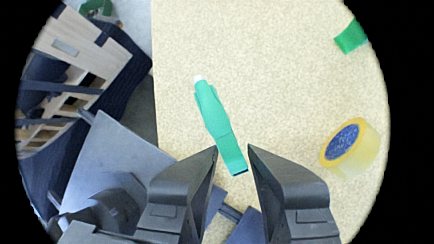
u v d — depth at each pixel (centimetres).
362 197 28.9
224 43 37.8
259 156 10.3
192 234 7.8
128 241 6.2
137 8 154.2
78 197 40.8
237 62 36.8
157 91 40.6
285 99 34.1
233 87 36.6
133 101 146.2
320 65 32.9
